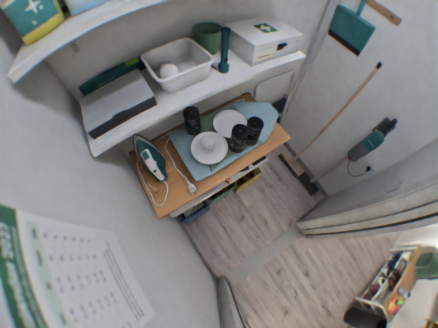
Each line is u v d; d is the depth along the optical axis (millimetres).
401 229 535
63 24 192
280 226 1583
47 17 160
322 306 1232
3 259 82
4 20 139
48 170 235
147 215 723
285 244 1510
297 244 1507
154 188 830
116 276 265
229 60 566
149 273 402
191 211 1567
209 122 914
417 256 922
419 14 285
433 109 454
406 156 723
